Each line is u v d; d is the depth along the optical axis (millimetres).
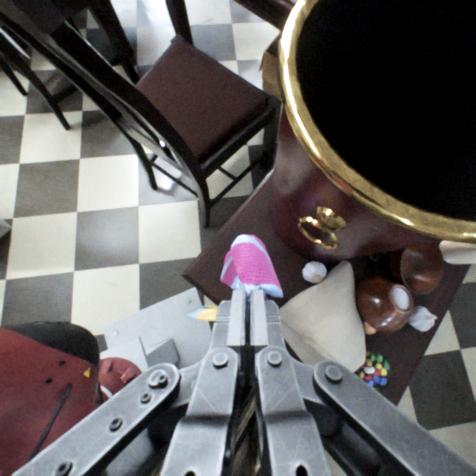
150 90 754
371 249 295
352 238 268
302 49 246
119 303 1047
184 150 561
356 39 294
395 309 419
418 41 295
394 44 304
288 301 481
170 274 1089
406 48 306
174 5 823
